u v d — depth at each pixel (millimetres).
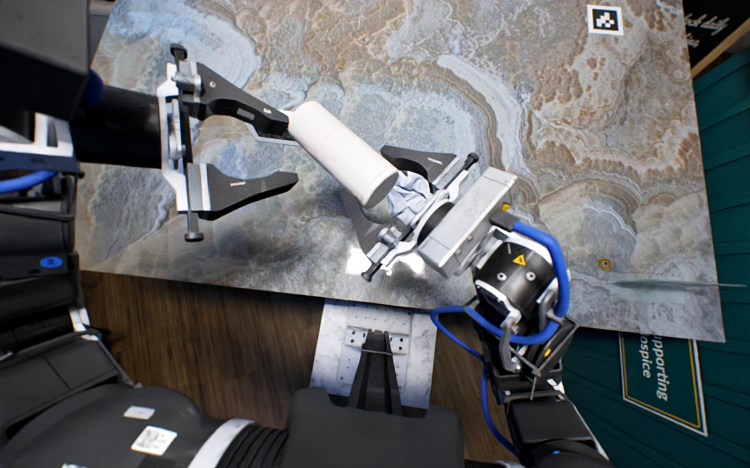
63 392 189
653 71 655
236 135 613
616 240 573
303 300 1331
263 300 1329
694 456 623
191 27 668
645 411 737
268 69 647
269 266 556
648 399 731
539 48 665
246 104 259
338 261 560
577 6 691
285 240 567
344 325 858
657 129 625
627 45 669
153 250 561
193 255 559
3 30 108
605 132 622
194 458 157
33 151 166
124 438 160
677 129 625
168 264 555
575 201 589
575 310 545
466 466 178
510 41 668
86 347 220
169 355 1277
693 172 605
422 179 573
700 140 672
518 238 238
